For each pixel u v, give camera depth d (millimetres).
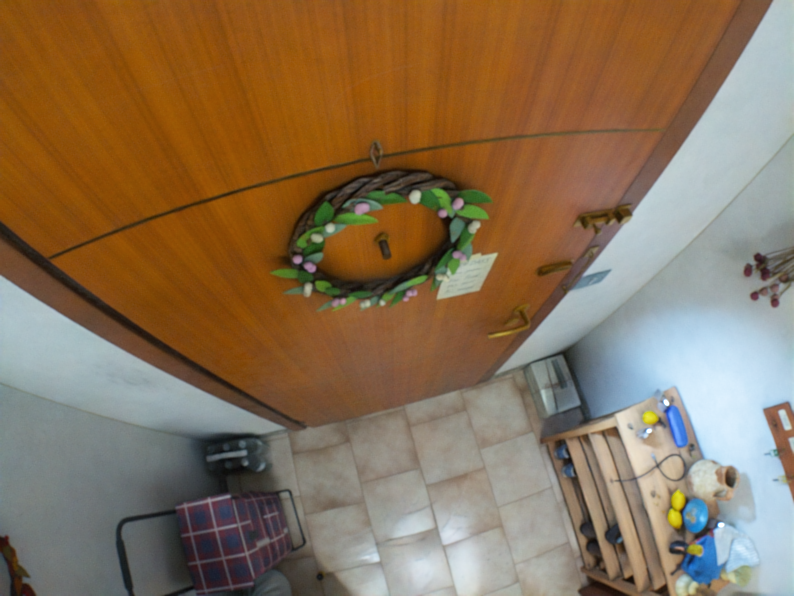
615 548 1267
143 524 981
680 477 963
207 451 1652
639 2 247
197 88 256
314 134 341
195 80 249
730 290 822
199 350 703
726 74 338
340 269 580
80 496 754
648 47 299
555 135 415
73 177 278
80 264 383
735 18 253
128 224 361
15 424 610
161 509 1116
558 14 261
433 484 1725
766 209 641
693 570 785
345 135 352
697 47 296
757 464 753
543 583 1458
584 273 889
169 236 402
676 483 956
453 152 411
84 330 538
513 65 312
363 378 1202
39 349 539
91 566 680
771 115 441
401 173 403
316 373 1028
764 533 695
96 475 852
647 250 901
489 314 960
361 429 1862
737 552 765
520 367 1906
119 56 203
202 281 504
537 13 259
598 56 309
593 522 1326
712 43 289
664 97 372
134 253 405
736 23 260
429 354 1147
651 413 1032
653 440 1032
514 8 253
